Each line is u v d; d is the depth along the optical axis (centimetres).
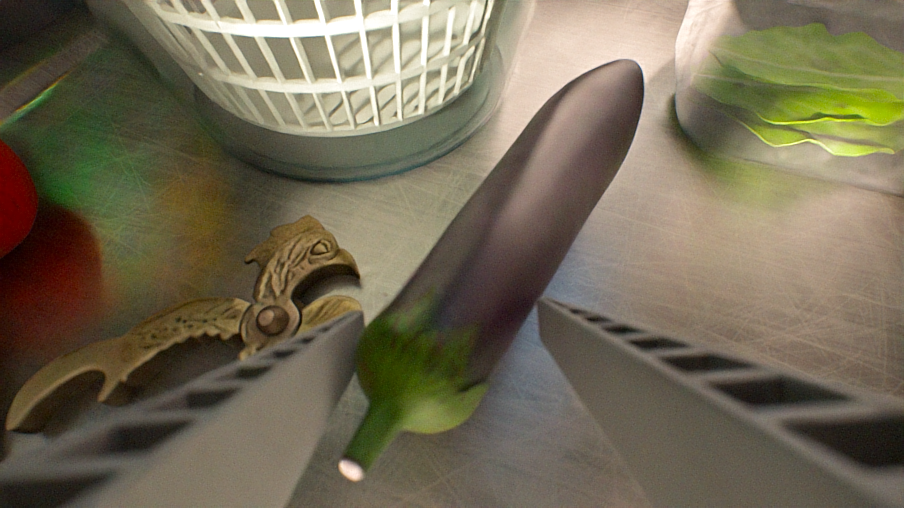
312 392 6.7
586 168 14.5
